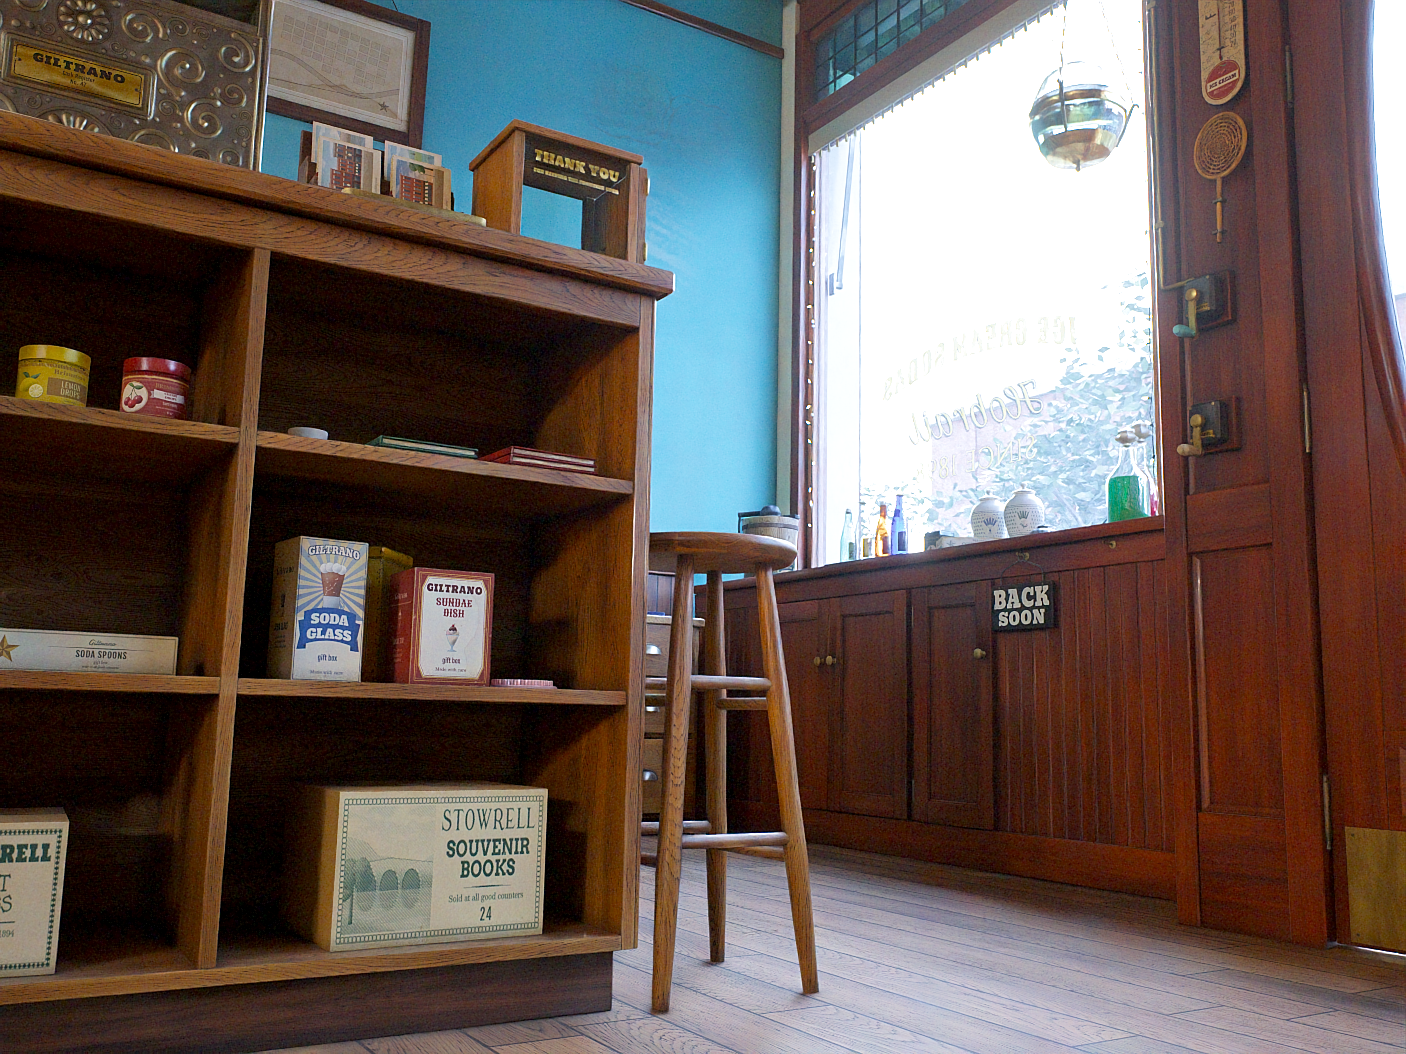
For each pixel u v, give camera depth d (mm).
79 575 1760
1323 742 2432
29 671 1386
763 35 5717
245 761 1849
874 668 4026
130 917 1745
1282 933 2449
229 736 1486
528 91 5027
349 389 1998
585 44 5198
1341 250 2503
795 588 4458
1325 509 2479
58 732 1724
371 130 4621
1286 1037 1682
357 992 1566
